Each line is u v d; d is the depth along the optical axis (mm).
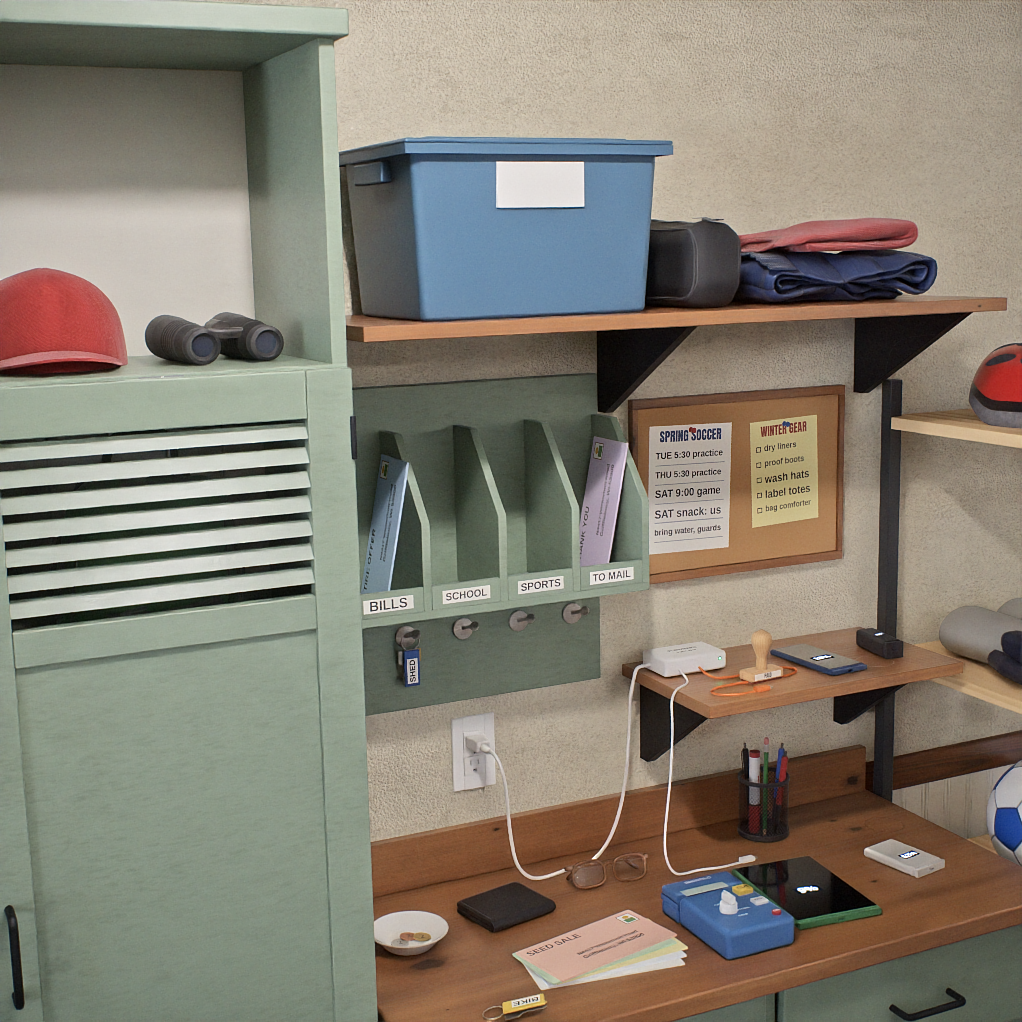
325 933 1773
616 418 2142
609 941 1977
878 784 2525
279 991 1758
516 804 2264
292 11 1587
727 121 2246
